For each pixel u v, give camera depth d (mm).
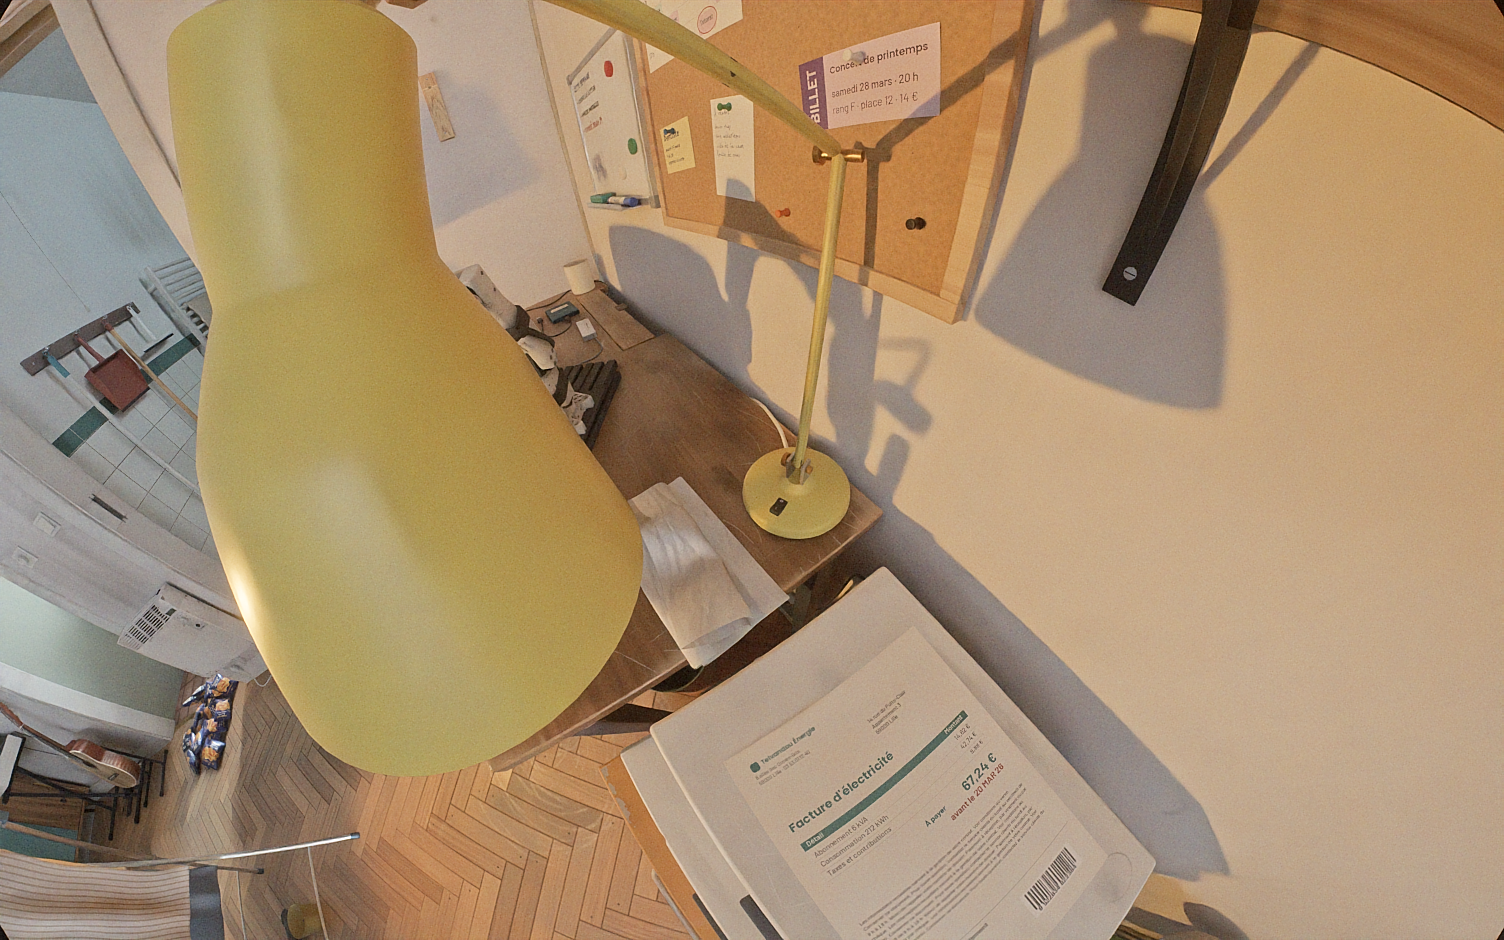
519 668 59
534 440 69
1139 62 54
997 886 141
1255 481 90
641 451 470
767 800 211
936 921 134
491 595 55
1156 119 64
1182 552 138
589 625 76
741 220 334
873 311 282
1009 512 259
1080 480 192
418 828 545
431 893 427
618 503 107
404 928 330
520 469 63
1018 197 140
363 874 395
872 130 172
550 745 249
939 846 172
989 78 101
